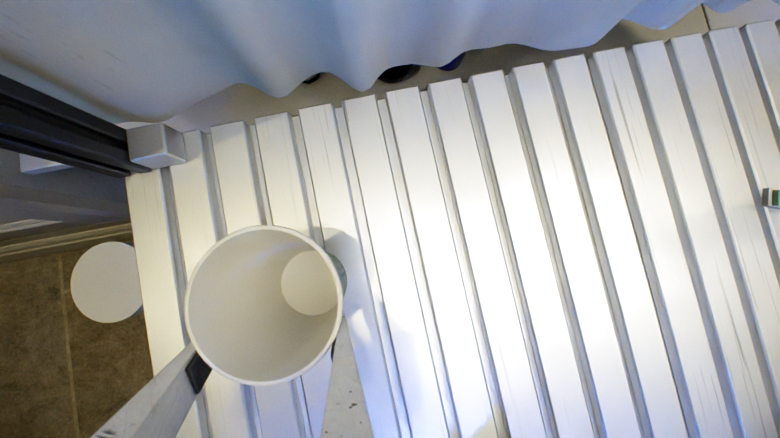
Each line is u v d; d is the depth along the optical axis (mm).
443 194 285
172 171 281
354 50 231
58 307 989
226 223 278
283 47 239
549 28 272
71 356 976
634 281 281
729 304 281
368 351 270
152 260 273
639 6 287
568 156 290
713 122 296
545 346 274
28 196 553
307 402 265
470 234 281
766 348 278
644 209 287
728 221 288
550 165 289
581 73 298
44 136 191
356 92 571
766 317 281
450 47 270
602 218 285
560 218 285
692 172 291
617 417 270
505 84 295
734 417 276
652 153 292
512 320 275
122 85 229
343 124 300
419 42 263
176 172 281
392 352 282
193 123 559
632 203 292
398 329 273
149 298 270
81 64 200
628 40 593
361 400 130
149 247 274
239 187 281
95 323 987
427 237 280
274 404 265
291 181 282
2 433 950
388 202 282
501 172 287
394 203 282
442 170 298
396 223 281
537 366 281
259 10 199
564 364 273
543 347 274
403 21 237
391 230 280
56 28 174
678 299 280
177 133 275
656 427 270
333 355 155
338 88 571
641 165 291
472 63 581
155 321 269
